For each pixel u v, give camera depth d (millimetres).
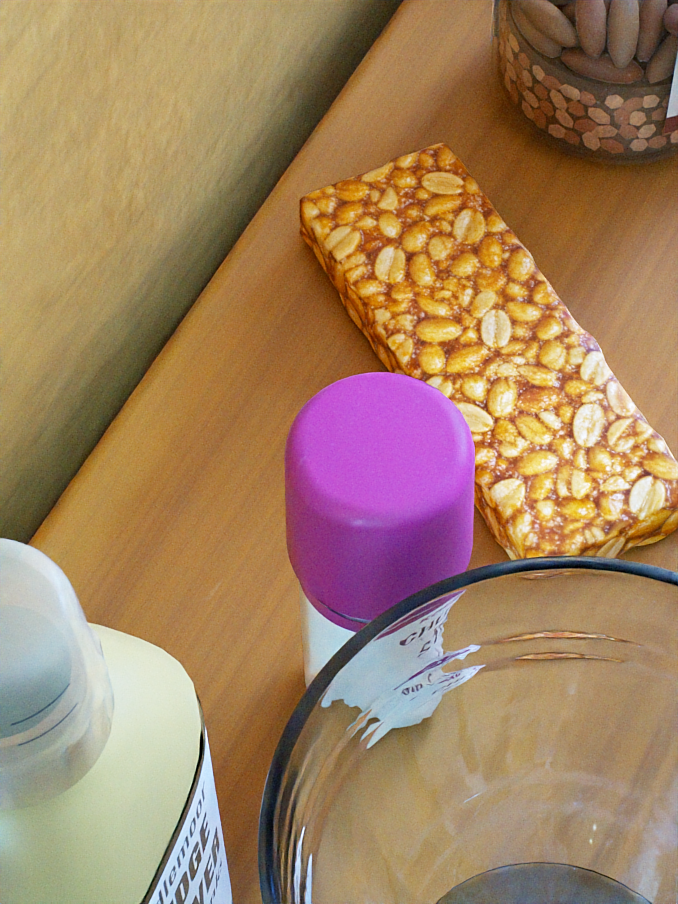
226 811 451
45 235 484
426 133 552
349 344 516
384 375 394
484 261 511
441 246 514
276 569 483
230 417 505
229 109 555
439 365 495
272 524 489
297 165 548
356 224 518
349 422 388
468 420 486
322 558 393
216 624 476
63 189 483
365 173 527
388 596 397
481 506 482
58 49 454
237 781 455
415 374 494
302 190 542
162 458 499
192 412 506
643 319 519
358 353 515
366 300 506
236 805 452
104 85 482
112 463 499
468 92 559
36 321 498
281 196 542
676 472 479
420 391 392
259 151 586
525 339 499
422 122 554
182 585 481
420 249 513
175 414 506
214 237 581
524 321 501
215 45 530
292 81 588
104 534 489
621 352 514
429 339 499
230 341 517
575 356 495
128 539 488
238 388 510
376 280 508
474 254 512
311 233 521
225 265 531
